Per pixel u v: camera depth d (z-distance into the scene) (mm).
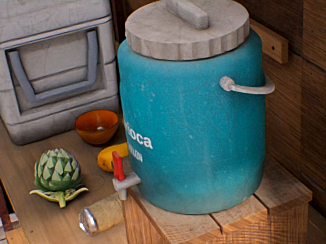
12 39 1622
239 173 1046
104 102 1822
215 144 999
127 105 1031
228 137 1001
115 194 1442
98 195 1555
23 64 1683
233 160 1027
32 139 1778
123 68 1005
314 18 1254
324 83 1286
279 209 1092
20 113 1733
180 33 965
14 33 1613
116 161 1068
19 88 1709
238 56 968
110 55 1760
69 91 1754
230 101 978
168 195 1066
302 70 1346
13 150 1765
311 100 1347
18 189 1606
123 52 1020
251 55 983
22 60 1676
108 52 1752
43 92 1731
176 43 937
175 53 948
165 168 1032
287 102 1442
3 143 1801
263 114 1059
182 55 948
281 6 1354
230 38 954
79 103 1788
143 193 1118
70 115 1794
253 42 1005
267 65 1476
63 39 1699
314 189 1441
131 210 1284
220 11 1026
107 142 1748
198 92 954
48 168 1494
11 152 1757
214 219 1076
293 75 1386
